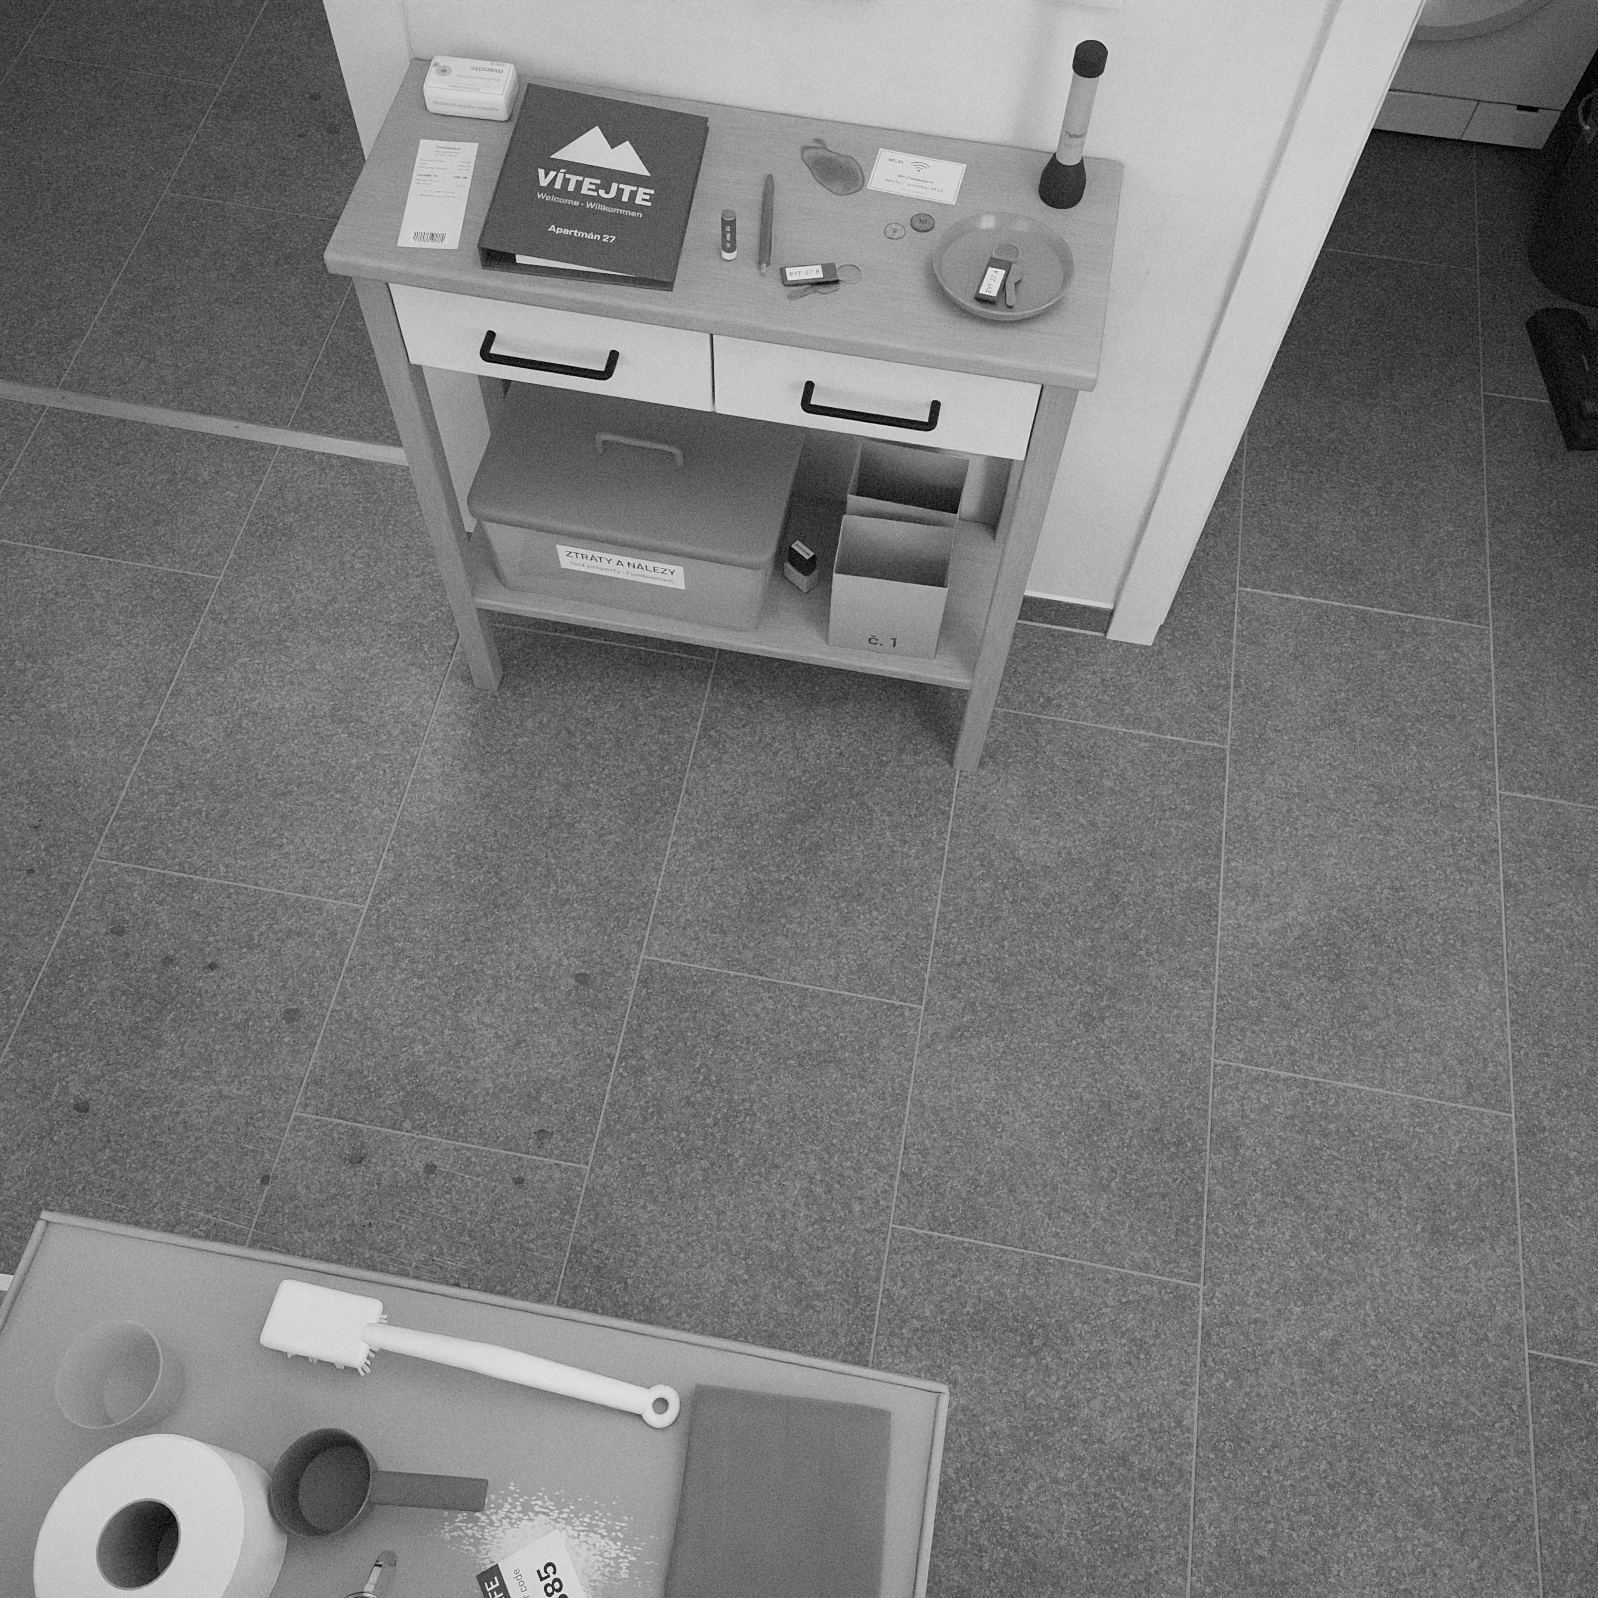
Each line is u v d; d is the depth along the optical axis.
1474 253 2.650
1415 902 2.058
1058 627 2.256
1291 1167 1.881
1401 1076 1.941
